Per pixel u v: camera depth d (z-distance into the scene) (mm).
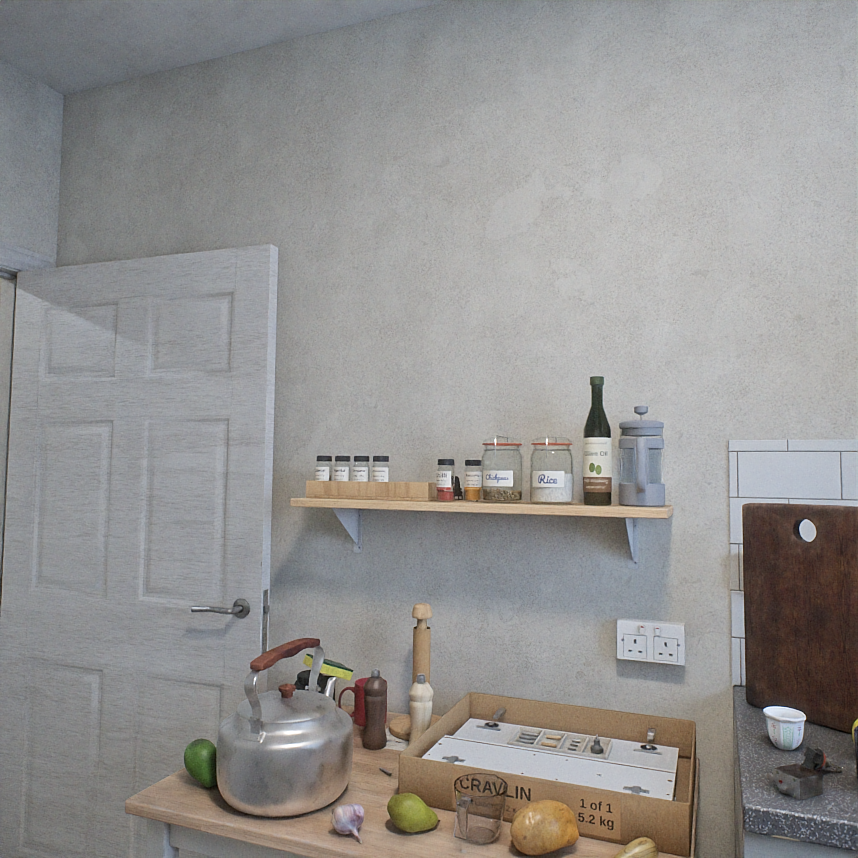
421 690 1577
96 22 2055
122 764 2018
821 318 1563
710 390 1637
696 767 1525
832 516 1321
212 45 2160
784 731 1197
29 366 2231
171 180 2260
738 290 1628
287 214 2091
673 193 1695
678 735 1565
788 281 1592
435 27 1953
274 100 2134
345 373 1987
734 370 1621
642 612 1660
